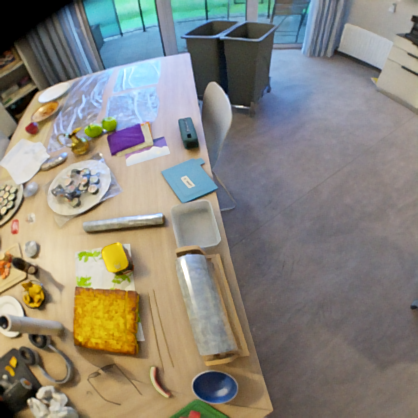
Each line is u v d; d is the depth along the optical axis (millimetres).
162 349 767
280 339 1484
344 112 2308
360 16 2131
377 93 2509
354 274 1660
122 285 850
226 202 1852
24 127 1204
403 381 1344
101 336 739
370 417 1238
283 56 2780
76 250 896
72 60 2052
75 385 677
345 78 2603
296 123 2204
